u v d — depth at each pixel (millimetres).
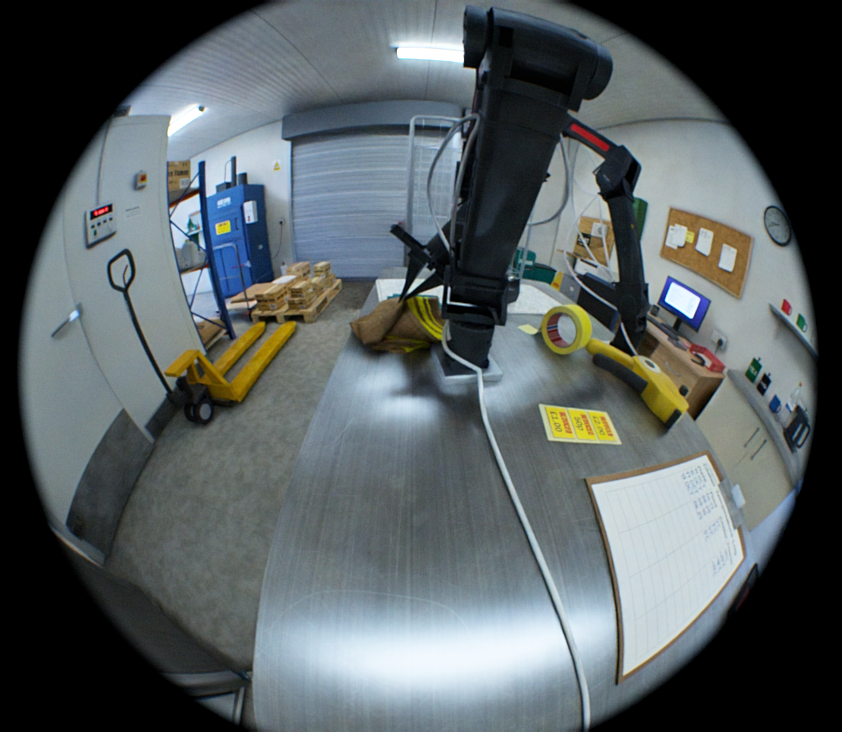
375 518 165
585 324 333
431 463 211
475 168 140
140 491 656
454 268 245
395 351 356
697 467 165
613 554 120
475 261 221
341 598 110
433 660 75
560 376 331
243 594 511
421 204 2956
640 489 166
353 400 271
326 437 225
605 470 196
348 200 2875
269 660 53
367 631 92
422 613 106
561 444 229
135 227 583
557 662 57
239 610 442
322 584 116
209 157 1944
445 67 1044
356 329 377
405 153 2477
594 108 1013
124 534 384
